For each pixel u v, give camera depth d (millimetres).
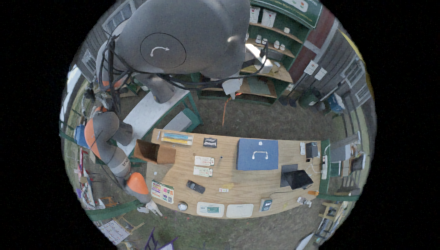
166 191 570
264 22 602
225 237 957
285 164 636
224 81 178
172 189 579
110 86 68
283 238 733
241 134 1651
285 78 1074
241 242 873
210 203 544
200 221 1108
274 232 889
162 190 570
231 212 522
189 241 879
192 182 591
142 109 781
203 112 1802
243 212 517
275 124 1706
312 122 1711
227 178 622
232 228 1046
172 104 787
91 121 151
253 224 1053
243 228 1032
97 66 92
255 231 975
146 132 710
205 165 656
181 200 556
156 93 693
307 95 1546
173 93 815
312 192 452
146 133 719
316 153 561
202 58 70
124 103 1976
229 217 498
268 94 1541
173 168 644
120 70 117
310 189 516
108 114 239
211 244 870
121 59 55
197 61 73
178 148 698
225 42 58
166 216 1100
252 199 557
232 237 950
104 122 212
